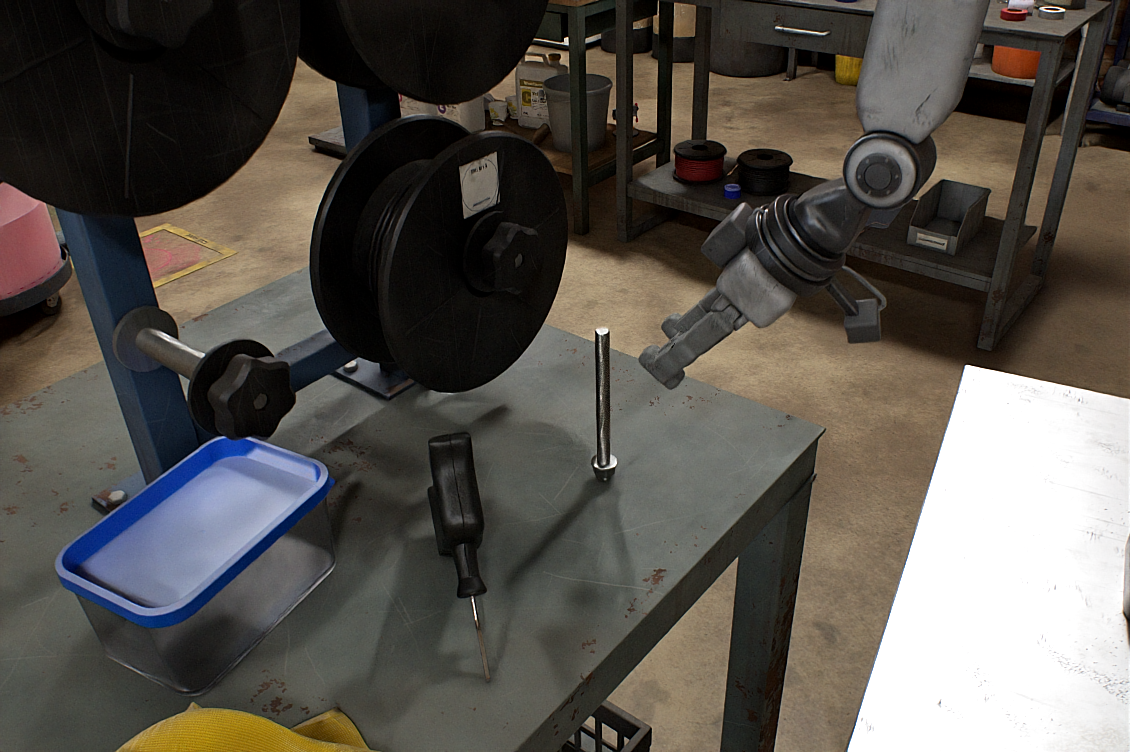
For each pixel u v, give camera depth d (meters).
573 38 3.024
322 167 4.058
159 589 0.651
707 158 3.117
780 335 2.756
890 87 0.557
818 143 4.115
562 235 0.939
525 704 0.653
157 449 0.783
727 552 0.820
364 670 0.682
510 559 0.773
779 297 0.635
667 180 3.214
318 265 0.826
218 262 3.296
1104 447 0.851
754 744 1.110
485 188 0.829
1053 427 0.879
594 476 0.860
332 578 0.761
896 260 2.707
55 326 2.947
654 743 1.623
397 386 0.986
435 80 0.744
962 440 0.867
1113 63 4.219
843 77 4.833
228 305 1.161
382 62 0.698
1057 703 0.622
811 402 2.467
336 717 0.646
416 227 0.780
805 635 1.813
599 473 0.845
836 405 2.452
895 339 2.718
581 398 0.966
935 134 4.177
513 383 0.993
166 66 0.570
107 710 0.657
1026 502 0.792
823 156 3.979
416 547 0.789
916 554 0.746
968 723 0.613
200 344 1.083
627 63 2.990
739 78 4.992
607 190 3.729
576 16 2.979
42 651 0.703
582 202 3.312
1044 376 2.533
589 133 3.413
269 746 0.581
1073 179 3.699
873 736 0.608
